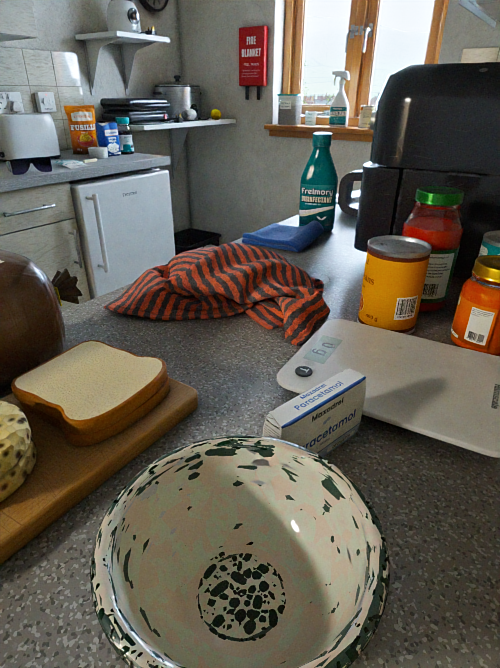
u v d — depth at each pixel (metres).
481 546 0.301
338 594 0.250
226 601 0.267
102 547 0.232
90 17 2.267
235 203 3.032
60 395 0.378
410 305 0.541
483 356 0.485
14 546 0.292
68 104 2.291
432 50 2.169
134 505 0.265
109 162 1.973
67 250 1.874
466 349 0.498
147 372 0.409
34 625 0.256
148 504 0.278
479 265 0.494
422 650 0.245
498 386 0.435
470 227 0.674
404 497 0.338
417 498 0.337
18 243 1.690
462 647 0.246
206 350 0.531
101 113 2.467
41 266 1.795
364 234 0.764
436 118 0.637
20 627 0.255
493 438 0.370
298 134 2.574
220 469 0.307
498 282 0.480
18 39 1.861
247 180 2.905
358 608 0.209
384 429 0.406
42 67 2.133
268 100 2.607
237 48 2.588
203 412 0.427
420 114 0.645
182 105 2.609
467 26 1.954
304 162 2.633
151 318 0.597
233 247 0.664
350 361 0.476
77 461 0.346
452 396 0.421
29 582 0.279
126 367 0.417
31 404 0.383
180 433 0.401
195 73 2.809
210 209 3.176
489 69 0.600
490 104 0.598
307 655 0.226
